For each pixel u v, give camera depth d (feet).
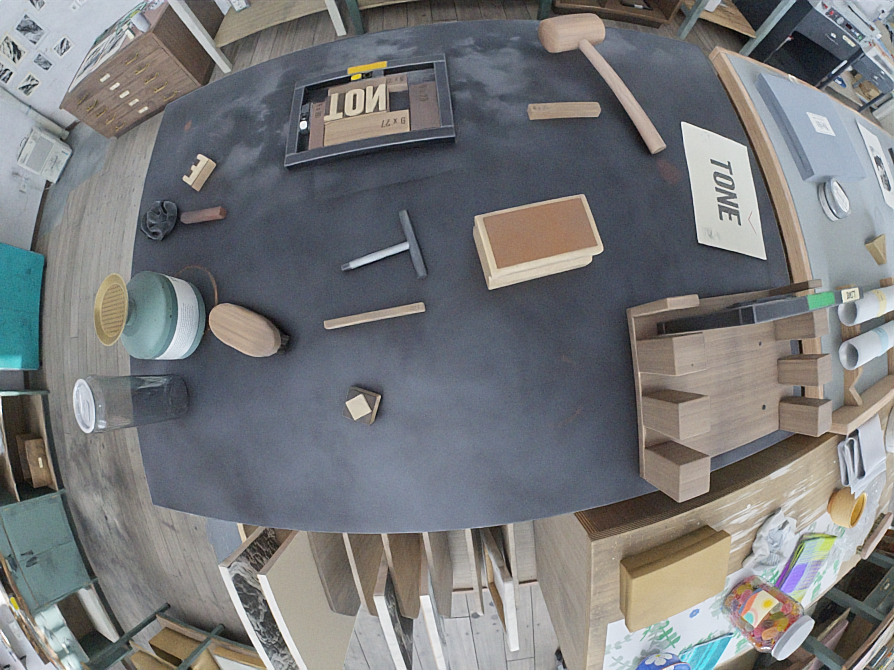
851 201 1.386
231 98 1.419
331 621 1.792
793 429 1.082
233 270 1.308
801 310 0.702
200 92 1.435
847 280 1.318
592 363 1.270
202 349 1.270
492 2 4.910
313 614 1.591
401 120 1.325
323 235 1.323
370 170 1.354
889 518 0.963
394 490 1.216
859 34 2.151
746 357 1.224
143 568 3.685
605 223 1.331
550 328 1.284
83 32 2.505
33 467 2.981
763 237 1.335
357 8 4.119
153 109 4.437
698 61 1.463
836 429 1.083
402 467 1.227
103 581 3.506
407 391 1.258
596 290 1.300
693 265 1.314
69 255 4.393
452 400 1.255
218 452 1.221
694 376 1.217
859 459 0.980
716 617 1.102
